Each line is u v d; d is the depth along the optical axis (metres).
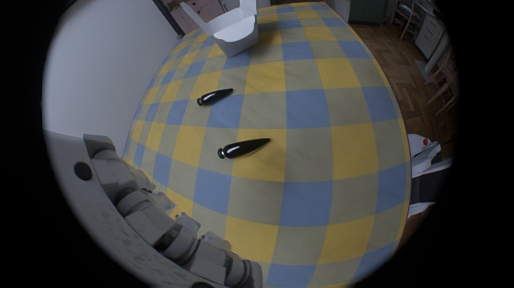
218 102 0.256
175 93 0.332
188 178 0.189
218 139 0.213
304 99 0.201
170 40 0.568
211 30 0.334
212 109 0.252
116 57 0.282
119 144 0.291
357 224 0.071
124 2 0.231
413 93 0.535
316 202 0.117
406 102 0.559
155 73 0.496
